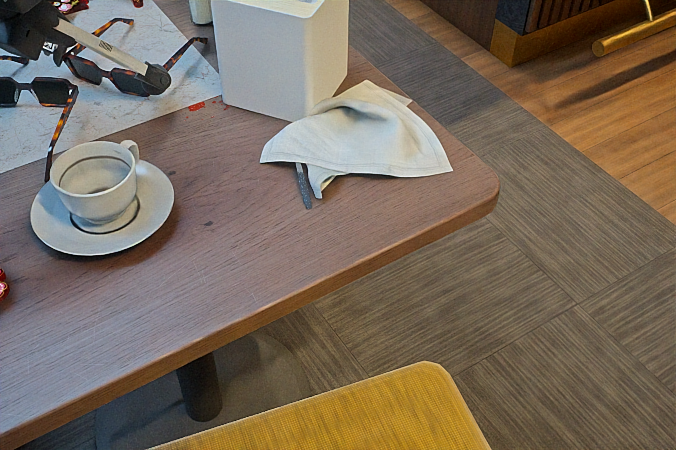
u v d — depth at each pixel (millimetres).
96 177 861
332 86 1003
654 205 1935
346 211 869
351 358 1612
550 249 1829
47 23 823
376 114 938
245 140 953
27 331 752
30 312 768
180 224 853
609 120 2168
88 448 1466
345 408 1004
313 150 923
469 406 1536
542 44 2357
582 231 1870
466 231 1867
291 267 811
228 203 876
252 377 1555
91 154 845
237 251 826
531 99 2232
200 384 1390
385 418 991
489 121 2161
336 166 909
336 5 929
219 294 785
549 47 2387
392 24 2503
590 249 1830
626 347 1637
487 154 2063
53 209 850
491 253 1818
